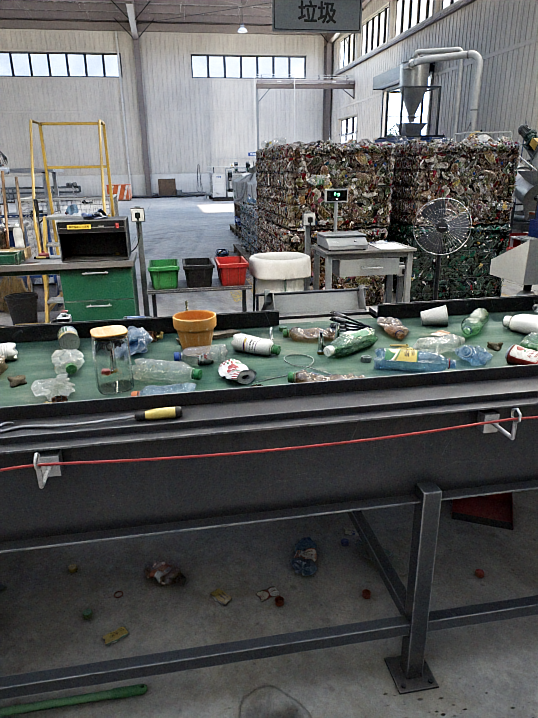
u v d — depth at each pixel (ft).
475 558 6.820
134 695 5.086
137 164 93.106
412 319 7.069
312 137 96.503
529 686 5.142
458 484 4.739
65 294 12.139
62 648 5.636
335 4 6.508
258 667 5.385
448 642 5.629
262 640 4.856
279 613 6.031
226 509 4.421
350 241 12.891
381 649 5.561
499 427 4.327
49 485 4.087
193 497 4.332
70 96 88.097
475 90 39.115
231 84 91.518
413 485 4.660
